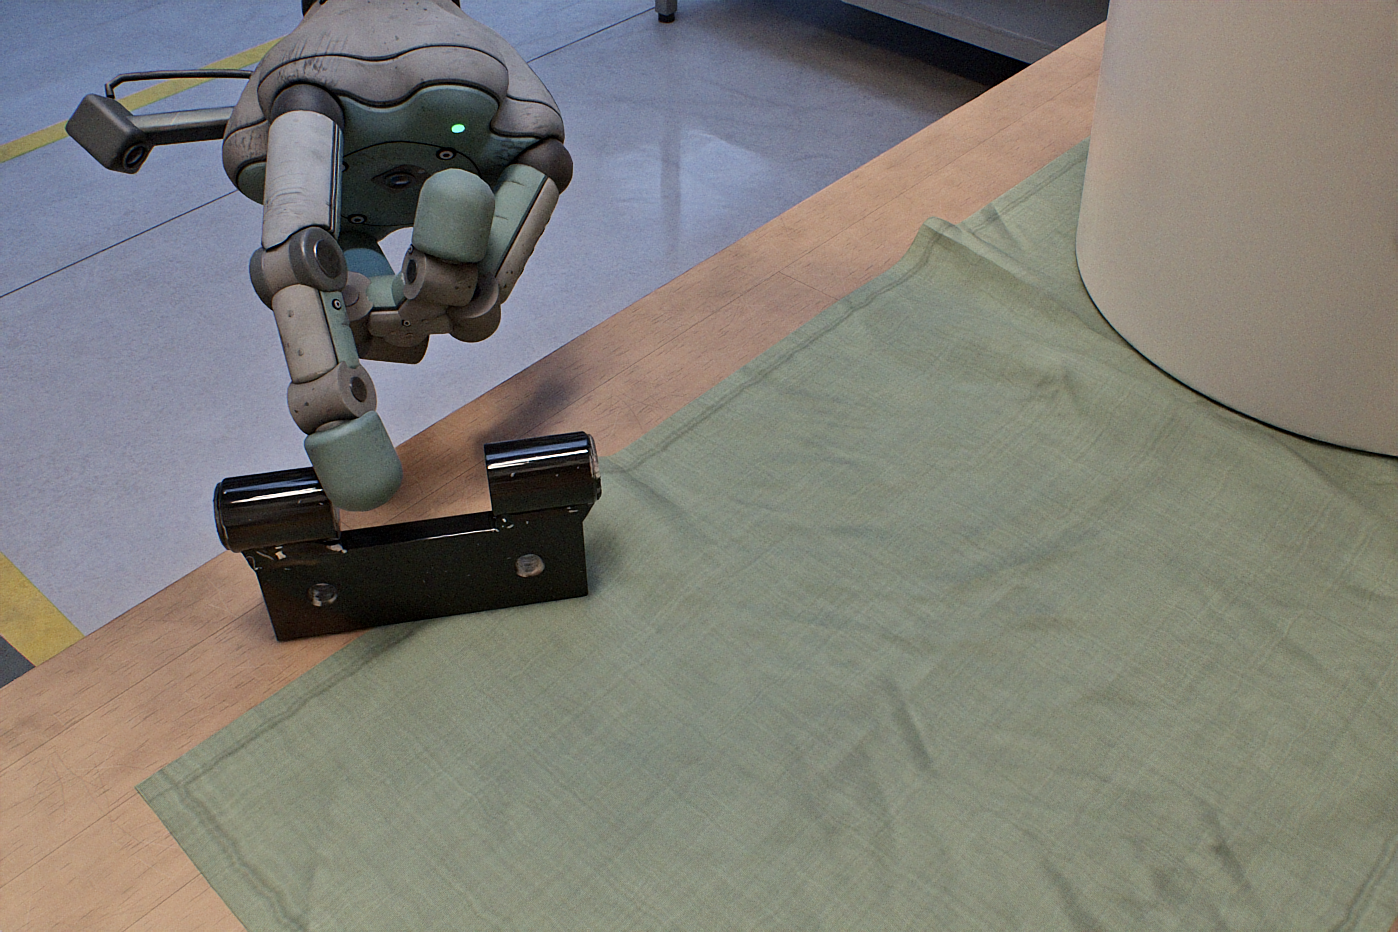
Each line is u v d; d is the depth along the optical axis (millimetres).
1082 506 521
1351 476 534
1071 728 441
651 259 2315
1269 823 413
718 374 585
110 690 454
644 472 535
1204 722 443
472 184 451
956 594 486
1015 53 2486
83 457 1930
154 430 1976
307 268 412
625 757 433
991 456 543
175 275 2285
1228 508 519
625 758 433
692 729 442
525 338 2144
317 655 466
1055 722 443
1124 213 572
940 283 635
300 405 416
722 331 609
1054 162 724
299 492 435
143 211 2444
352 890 397
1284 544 505
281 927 388
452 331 487
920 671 460
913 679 457
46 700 451
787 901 394
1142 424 547
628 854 406
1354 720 443
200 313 2200
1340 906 392
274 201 424
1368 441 537
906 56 2923
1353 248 489
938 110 2732
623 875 401
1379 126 458
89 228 2402
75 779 427
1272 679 456
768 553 502
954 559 500
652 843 409
